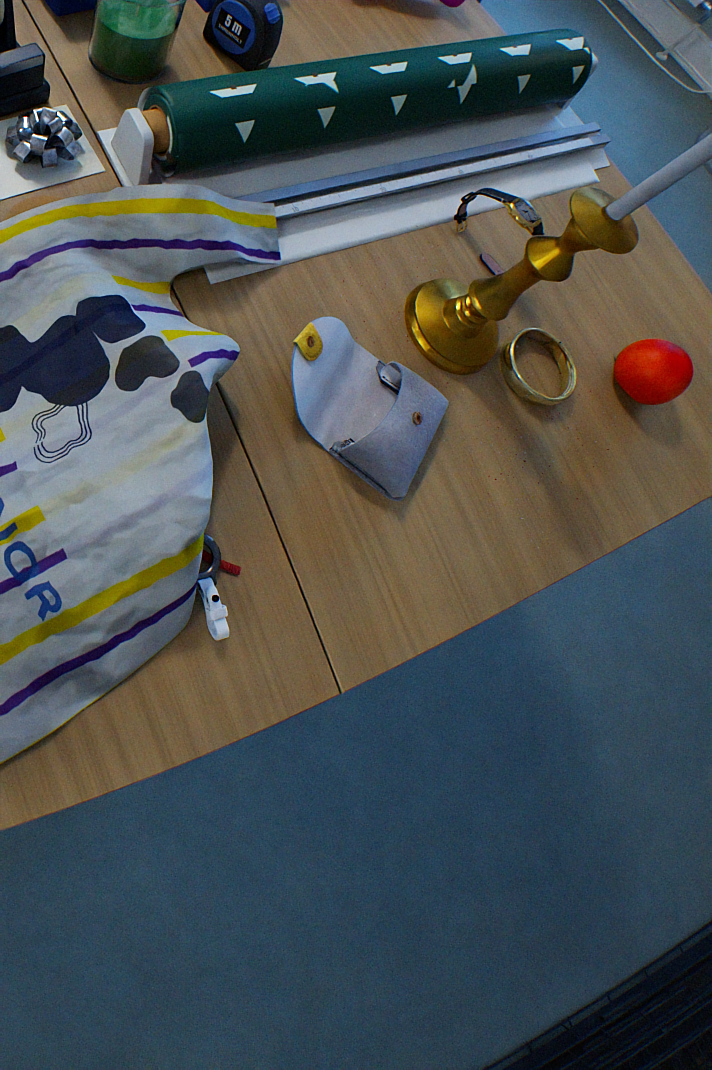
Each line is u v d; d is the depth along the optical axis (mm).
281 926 897
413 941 884
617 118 1587
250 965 876
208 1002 856
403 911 901
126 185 502
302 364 426
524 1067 787
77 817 964
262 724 367
